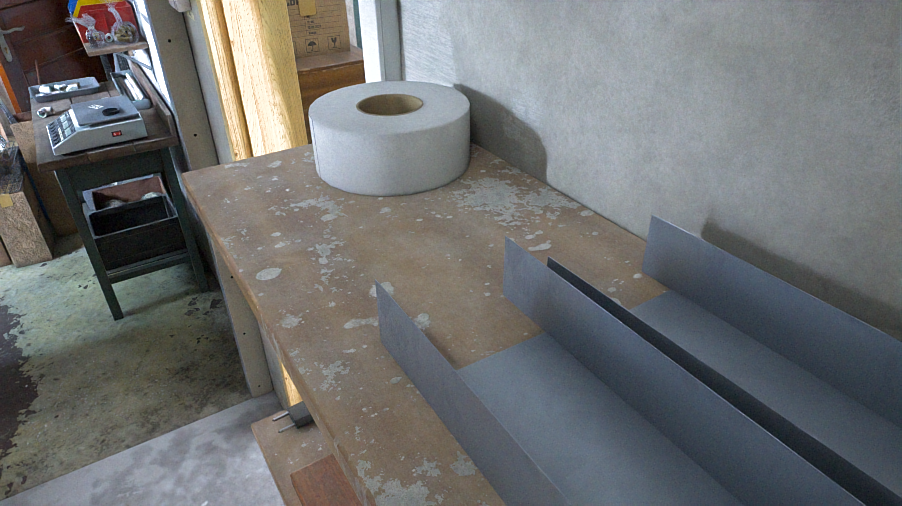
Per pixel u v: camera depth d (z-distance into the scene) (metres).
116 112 2.372
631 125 0.384
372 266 0.380
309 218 0.433
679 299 0.345
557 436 0.264
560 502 0.197
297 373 0.302
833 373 0.284
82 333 2.663
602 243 0.398
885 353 0.261
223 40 1.442
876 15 0.251
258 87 1.535
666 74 0.349
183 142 1.787
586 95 0.410
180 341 2.607
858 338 0.269
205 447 2.127
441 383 0.259
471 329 0.327
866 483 0.201
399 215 0.435
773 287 0.297
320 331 0.327
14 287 2.967
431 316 0.337
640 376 0.266
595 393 0.285
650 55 0.355
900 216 0.266
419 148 0.445
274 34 1.498
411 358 0.284
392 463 0.254
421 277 0.369
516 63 0.464
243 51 1.465
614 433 0.265
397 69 0.626
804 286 0.315
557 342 0.316
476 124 0.538
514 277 0.335
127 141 2.422
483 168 0.500
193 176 0.496
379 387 0.292
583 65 0.404
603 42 0.383
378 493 0.242
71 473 2.044
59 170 2.343
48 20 3.448
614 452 0.256
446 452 0.259
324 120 0.459
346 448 0.261
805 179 0.298
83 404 2.308
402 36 0.607
